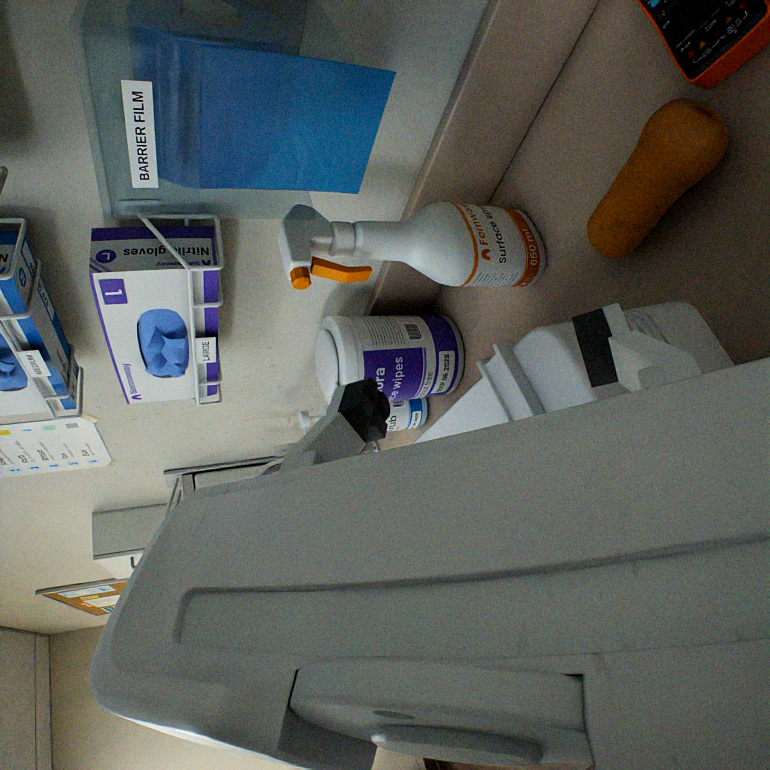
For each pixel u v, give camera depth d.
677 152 0.269
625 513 0.075
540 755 0.068
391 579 0.089
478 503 0.092
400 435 0.850
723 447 0.073
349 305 0.672
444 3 0.345
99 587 1.735
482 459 0.100
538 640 0.069
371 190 0.504
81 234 0.436
